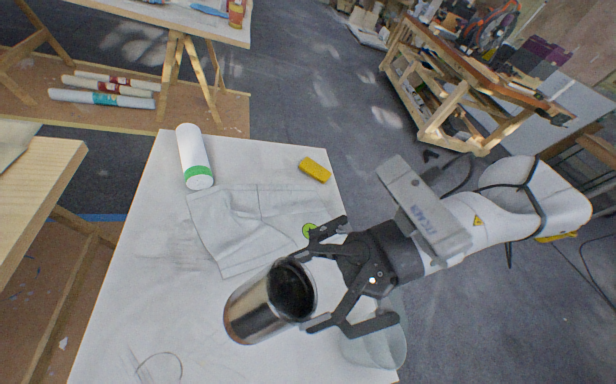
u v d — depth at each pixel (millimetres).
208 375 386
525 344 1477
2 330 817
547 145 3268
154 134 1600
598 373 1515
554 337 1589
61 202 1141
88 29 2145
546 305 1761
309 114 2443
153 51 2258
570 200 226
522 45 2218
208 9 1387
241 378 397
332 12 6269
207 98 1596
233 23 1337
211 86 2191
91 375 345
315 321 231
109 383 346
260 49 3121
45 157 521
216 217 570
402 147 2637
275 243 570
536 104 2114
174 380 370
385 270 244
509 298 1685
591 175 4067
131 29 2388
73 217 804
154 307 421
